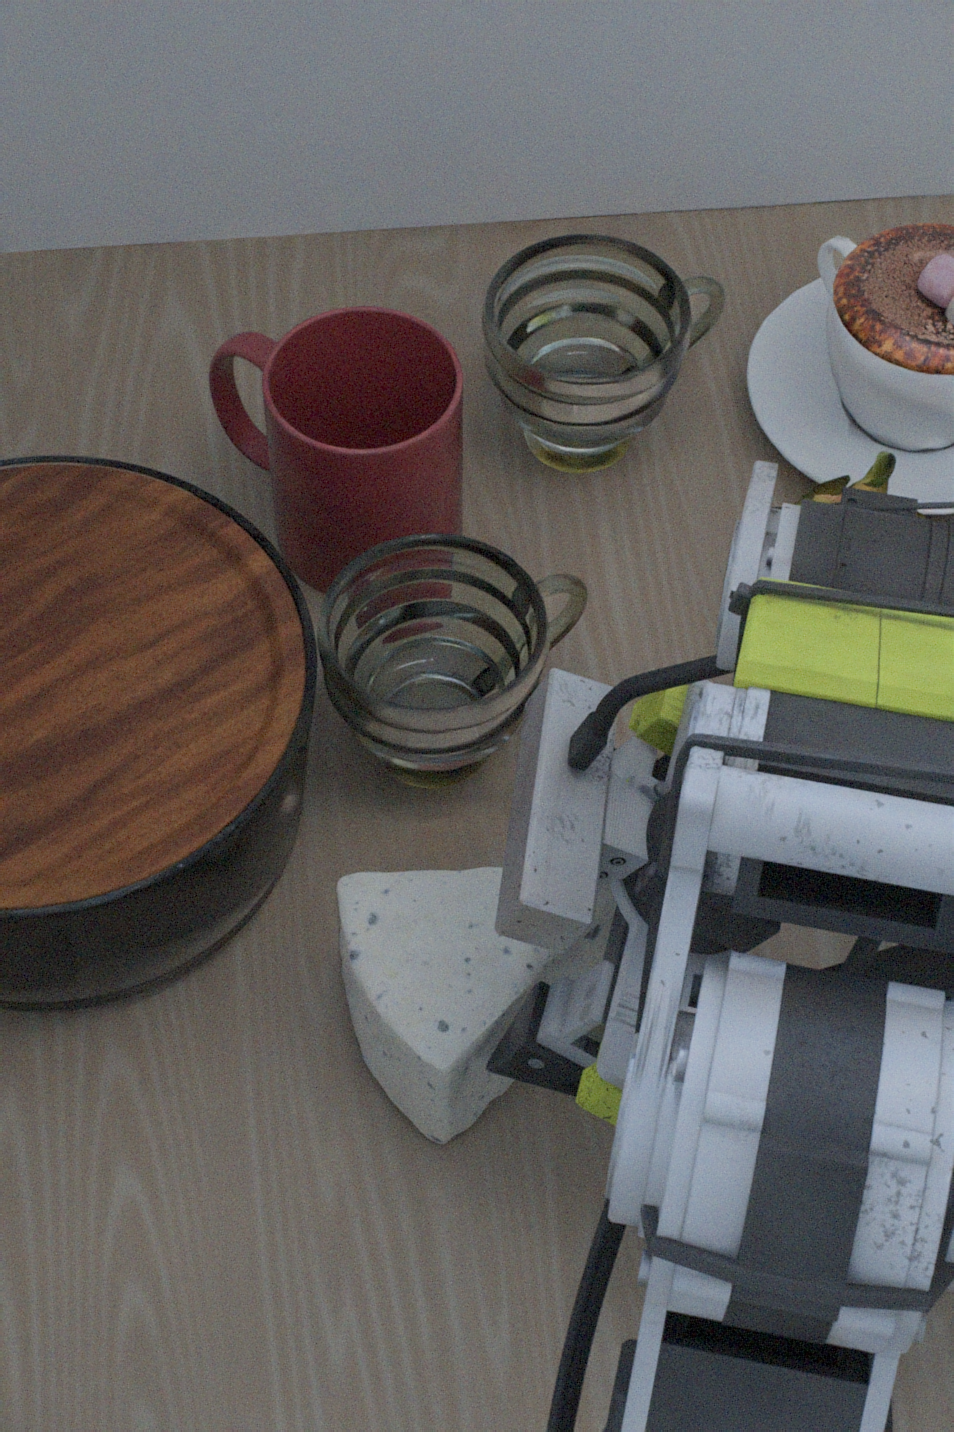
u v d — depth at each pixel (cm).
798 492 104.8
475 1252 84.4
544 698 77.1
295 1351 82.2
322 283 111.8
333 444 103.7
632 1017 74.8
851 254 102.3
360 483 94.4
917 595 63.7
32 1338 82.4
